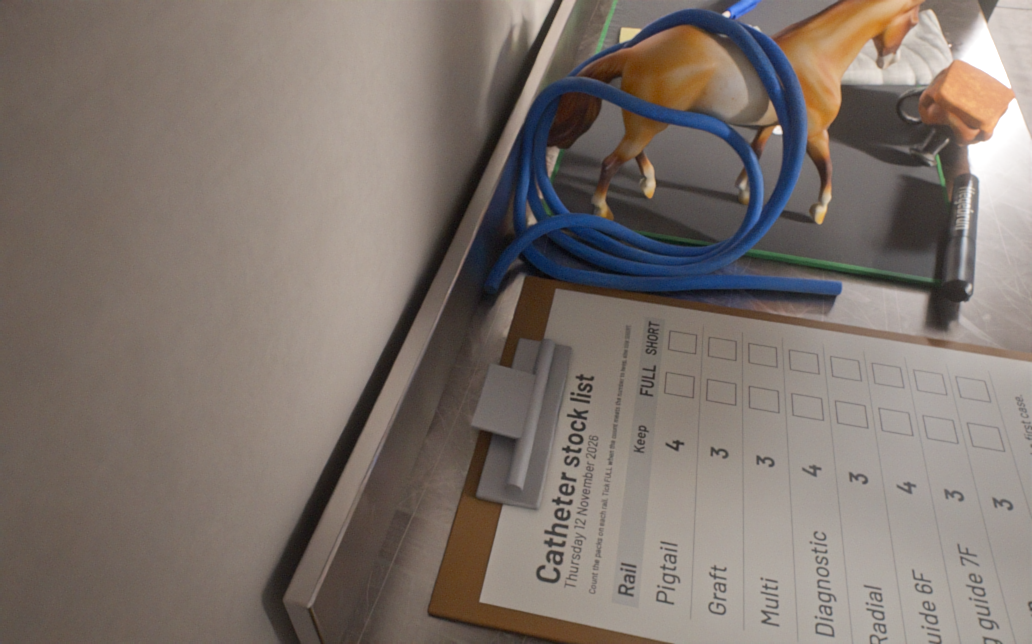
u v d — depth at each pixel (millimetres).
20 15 141
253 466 266
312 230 277
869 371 449
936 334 476
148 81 178
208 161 207
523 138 523
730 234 533
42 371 162
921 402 434
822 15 454
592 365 447
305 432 305
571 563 362
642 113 461
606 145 607
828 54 459
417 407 384
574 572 358
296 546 319
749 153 485
